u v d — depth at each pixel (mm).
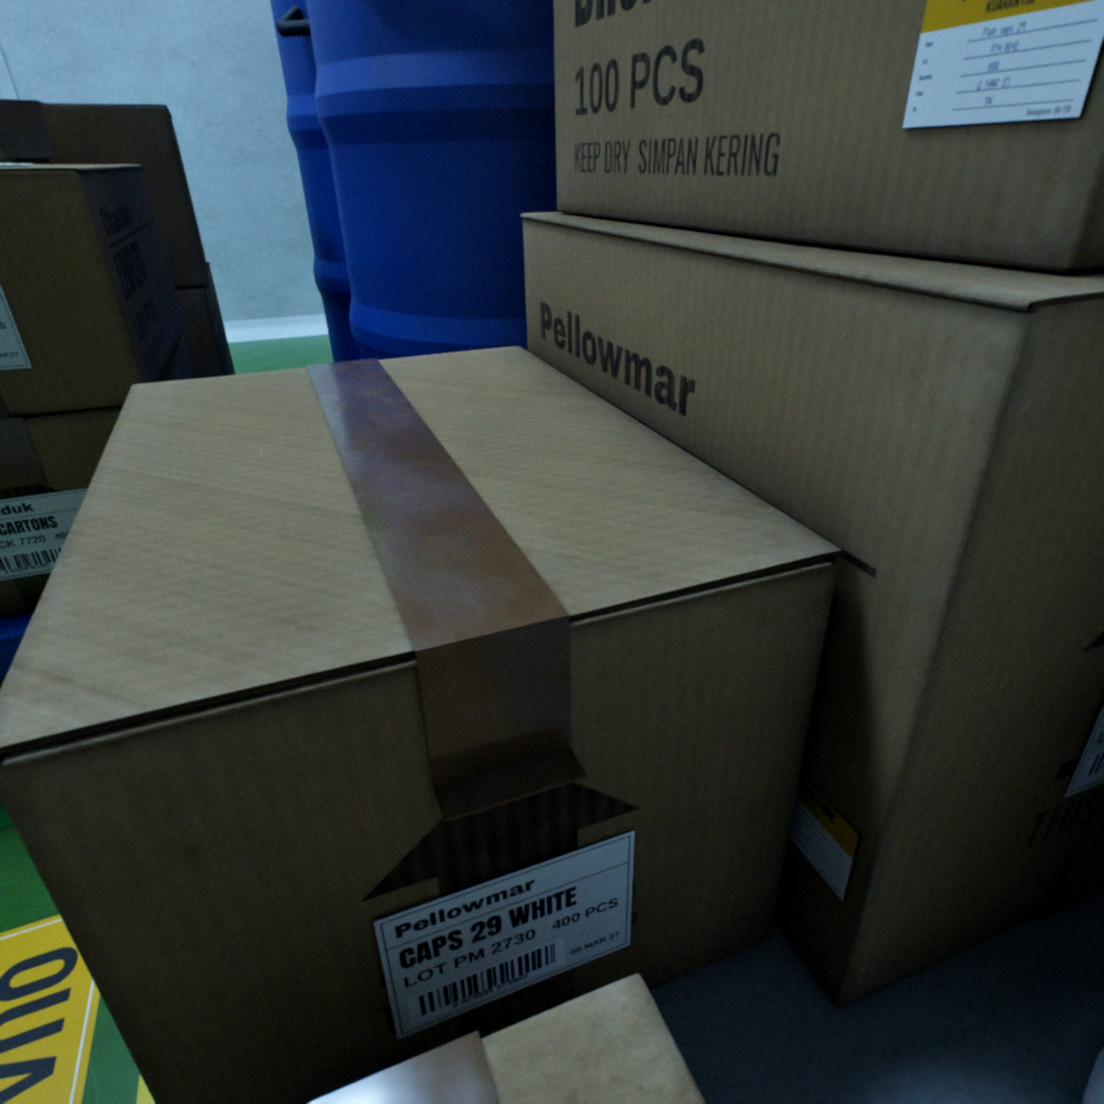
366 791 227
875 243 273
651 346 378
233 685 199
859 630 271
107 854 204
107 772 193
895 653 256
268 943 241
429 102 588
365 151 644
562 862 276
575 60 439
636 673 249
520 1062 208
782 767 304
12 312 547
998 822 311
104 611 234
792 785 313
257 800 214
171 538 279
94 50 1924
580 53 432
